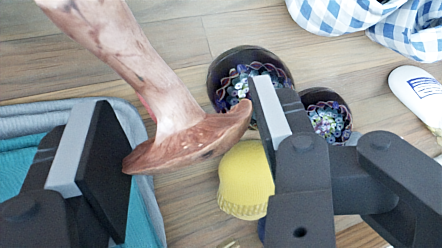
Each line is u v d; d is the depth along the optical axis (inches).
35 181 3.30
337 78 16.06
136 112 12.17
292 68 14.59
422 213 3.23
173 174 14.73
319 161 3.45
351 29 12.69
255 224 19.11
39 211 2.81
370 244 23.14
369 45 15.87
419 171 3.43
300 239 2.53
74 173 3.19
